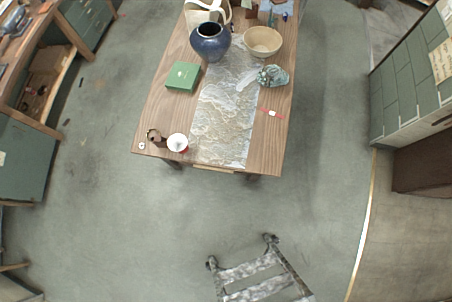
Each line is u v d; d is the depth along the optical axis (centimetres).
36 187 166.0
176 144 112.8
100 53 214.3
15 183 140.5
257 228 179.6
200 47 104.9
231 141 115.2
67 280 167.7
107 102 202.1
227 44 106.5
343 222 179.5
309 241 176.8
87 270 170.7
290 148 192.5
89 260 172.8
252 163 113.1
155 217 181.4
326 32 218.3
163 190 185.9
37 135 159.9
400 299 161.1
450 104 97.9
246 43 121.3
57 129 197.4
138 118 198.5
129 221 180.6
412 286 163.4
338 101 201.3
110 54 213.6
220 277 144.8
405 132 150.2
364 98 202.2
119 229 179.1
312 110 199.3
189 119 117.7
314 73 207.1
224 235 178.6
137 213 182.0
